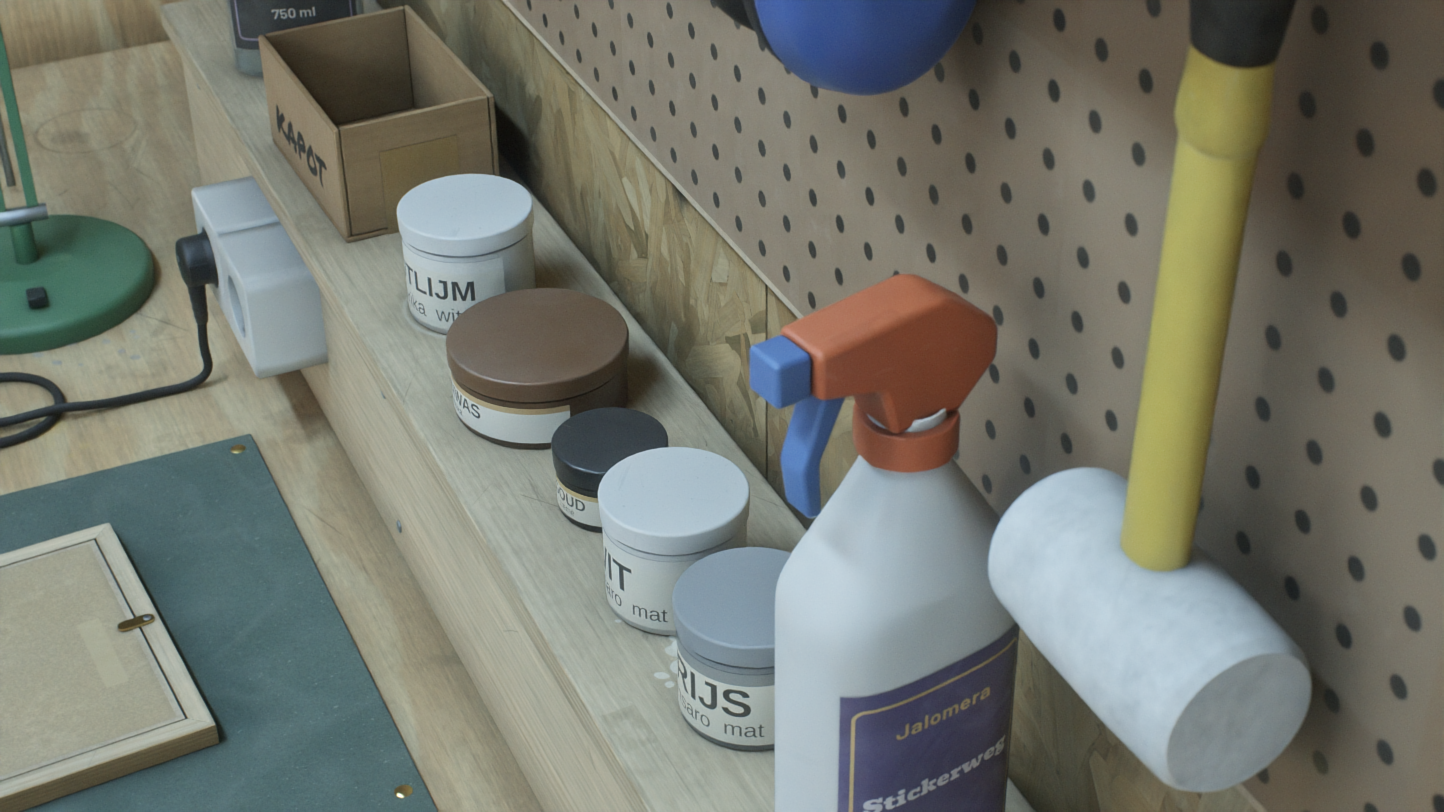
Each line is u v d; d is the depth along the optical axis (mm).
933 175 830
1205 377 623
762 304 1087
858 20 721
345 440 1419
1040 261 771
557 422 1142
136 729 1187
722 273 1127
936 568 772
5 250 1602
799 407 737
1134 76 689
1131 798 858
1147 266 708
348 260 1316
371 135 1302
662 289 1217
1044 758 920
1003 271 798
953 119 805
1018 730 936
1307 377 643
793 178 952
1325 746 681
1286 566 677
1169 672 636
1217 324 614
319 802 1159
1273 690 645
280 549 1340
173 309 1582
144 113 1842
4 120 1835
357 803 1158
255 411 1473
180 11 1618
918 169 841
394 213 1335
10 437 1440
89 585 1290
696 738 968
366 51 1437
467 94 1361
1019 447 820
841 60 732
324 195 1351
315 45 1419
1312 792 694
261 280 1359
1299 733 692
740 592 954
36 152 1786
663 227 1191
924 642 782
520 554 1078
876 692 783
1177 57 665
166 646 1244
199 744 1191
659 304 1228
